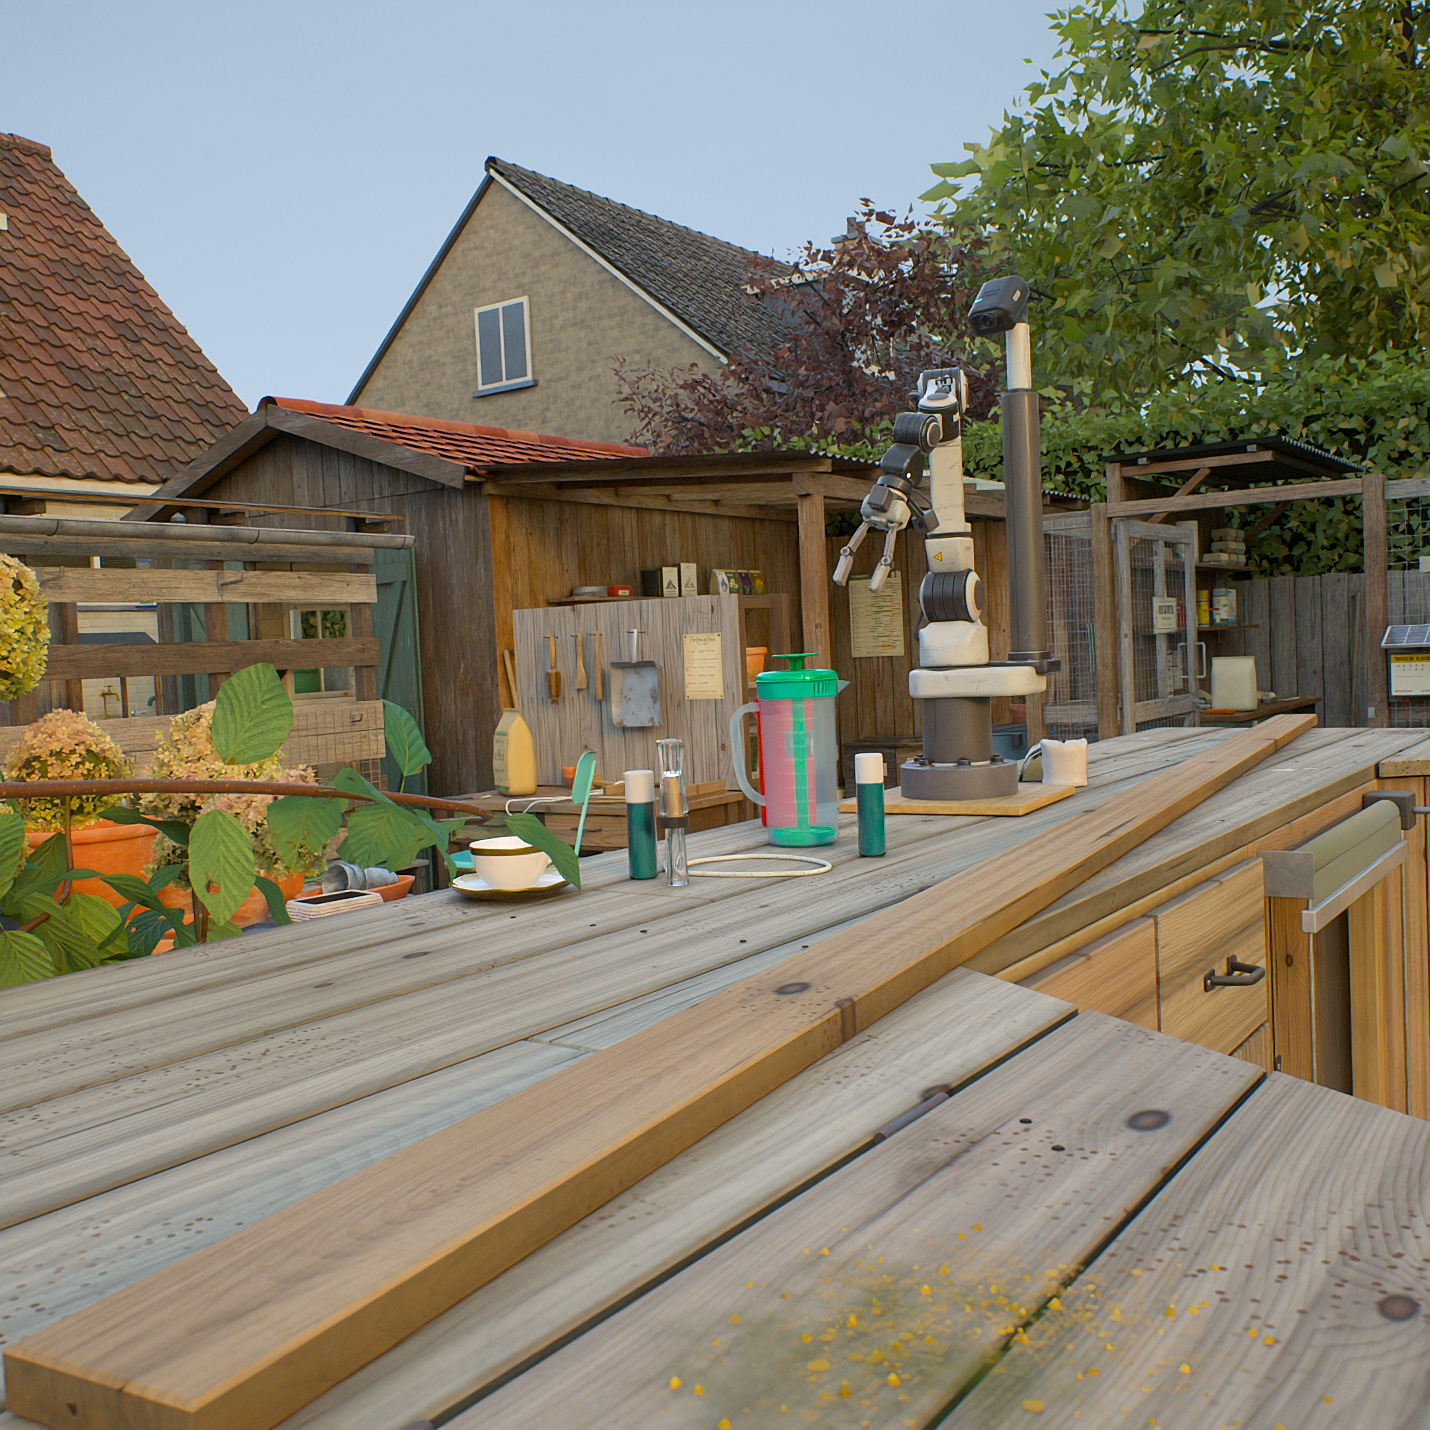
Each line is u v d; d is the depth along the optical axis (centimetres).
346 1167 68.8
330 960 116.9
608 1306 52.9
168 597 579.0
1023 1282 52.6
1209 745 288.5
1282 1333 47.8
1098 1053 80.8
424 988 106.3
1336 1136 65.9
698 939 118.8
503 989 104.1
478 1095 79.2
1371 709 539.7
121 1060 89.3
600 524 852.0
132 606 1228.4
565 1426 44.2
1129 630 600.6
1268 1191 59.9
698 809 492.7
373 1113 76.9
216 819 99.4
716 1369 47.3
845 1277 53.7
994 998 94.3
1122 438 922.5
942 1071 78.9
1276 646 849.1
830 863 156.3
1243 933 164.1
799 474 653.2
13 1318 54.1
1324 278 1322.9
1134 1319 49.3
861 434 1399.8
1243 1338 47.6
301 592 633.4
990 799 197.6
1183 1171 62.5
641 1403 45.4
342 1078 83.5
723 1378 46.7
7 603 130.0
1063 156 1356.7
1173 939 143.1
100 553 554.8
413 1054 87.9
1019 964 117.0
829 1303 51.7
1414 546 830.4
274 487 881.3
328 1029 94.9
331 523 852.0
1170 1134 67.3
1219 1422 42.7
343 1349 47.6
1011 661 202.0
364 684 665.0
